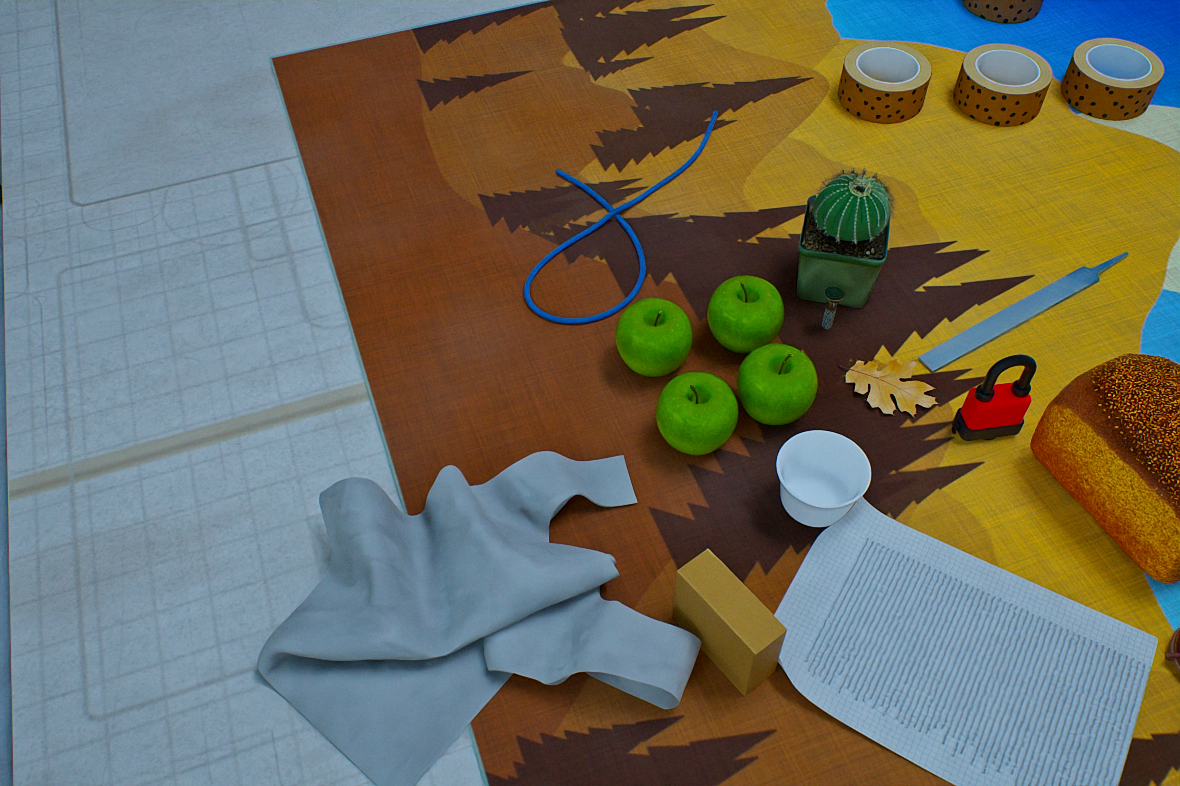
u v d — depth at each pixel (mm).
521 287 1180
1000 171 1296
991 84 1324
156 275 1201
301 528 989
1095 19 1501
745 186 1283
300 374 1107
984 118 1349
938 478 1014
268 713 877
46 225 1256
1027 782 832
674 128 1356
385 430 1057
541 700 879
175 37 1501
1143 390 897
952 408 1067
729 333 1071
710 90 1406
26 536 987
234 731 868
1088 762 842
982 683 884
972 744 852
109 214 1267
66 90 1424
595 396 1082
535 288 1179
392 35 1495
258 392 1092
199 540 982
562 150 1330
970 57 1361
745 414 1065
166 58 1469
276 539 982
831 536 969
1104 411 911
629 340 1048
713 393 993
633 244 1222
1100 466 931
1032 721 863
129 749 859
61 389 1097
